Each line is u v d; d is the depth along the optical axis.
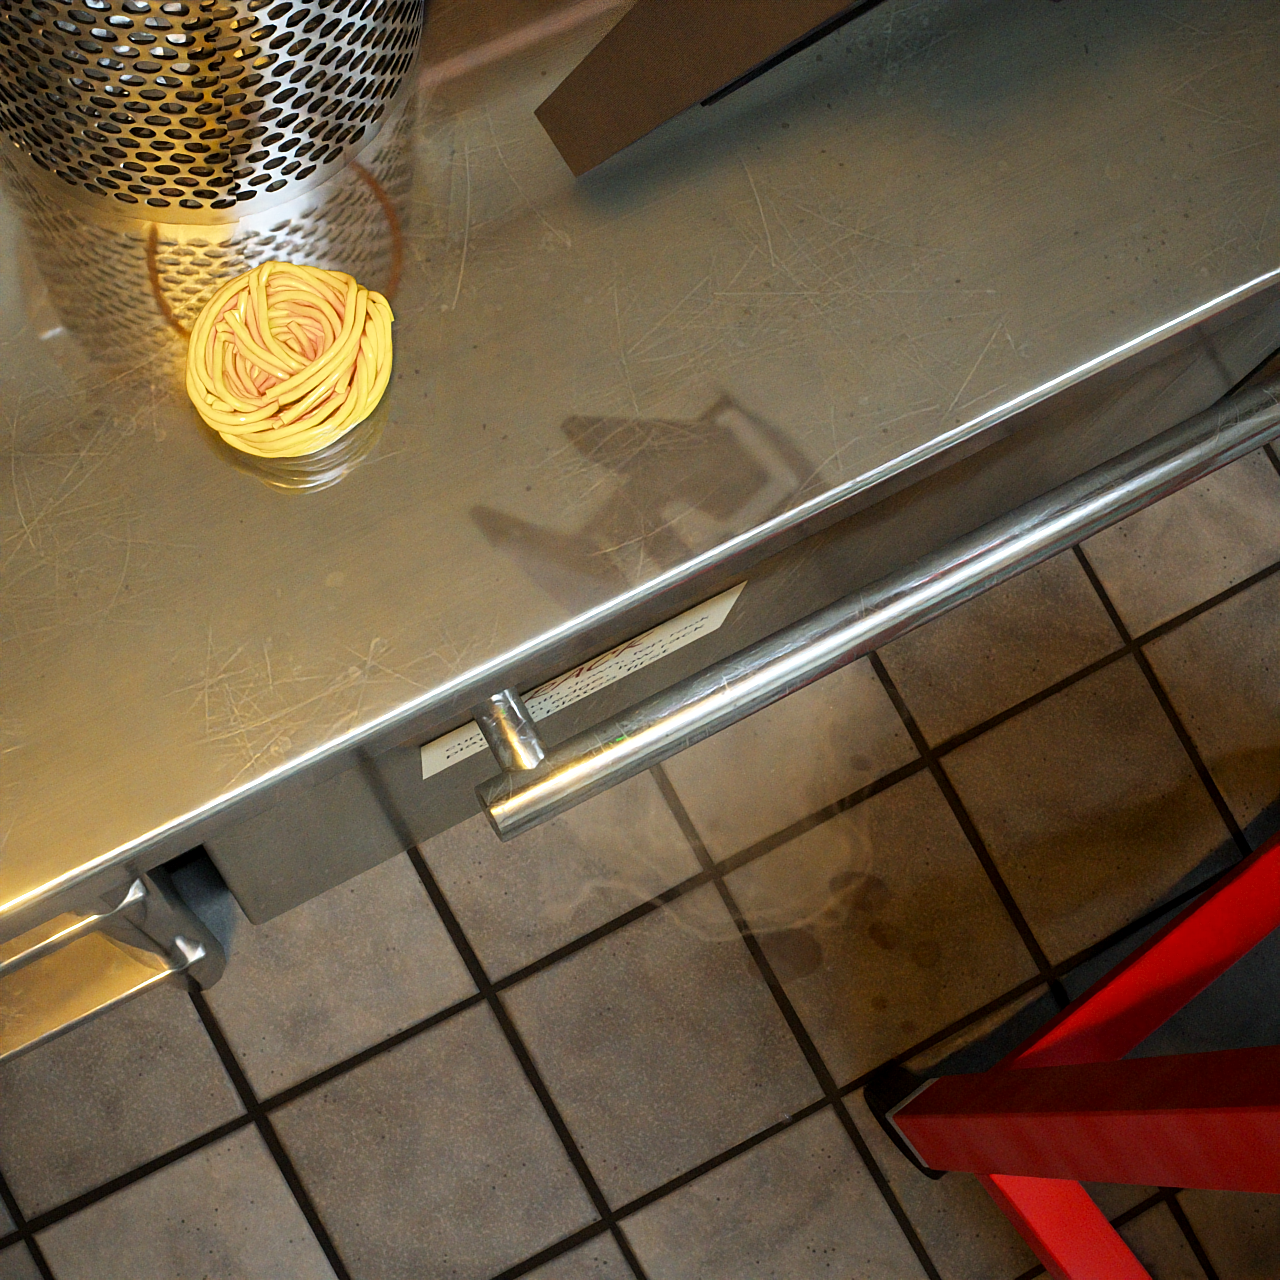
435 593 0.548
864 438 0.569
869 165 0.585
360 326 0.535
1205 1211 1.389
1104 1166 0.958
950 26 0.596
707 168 0.580
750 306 0.573
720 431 0.565
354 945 1.367
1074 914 1.420
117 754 0.532
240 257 0.561
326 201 0.566
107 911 0.819
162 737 0.534
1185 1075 0.866
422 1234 1.335
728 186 0.579
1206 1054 0.874
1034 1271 1.372
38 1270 1.306
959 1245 1.369
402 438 0.555
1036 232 0.586
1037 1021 1.403
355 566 0.547
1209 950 1.209
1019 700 1.446
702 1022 1.381
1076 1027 1.193
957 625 1.452
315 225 0.565
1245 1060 0.819
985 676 1.446
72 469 0.545
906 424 0.571
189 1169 1.328
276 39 0.573
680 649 1.046
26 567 0.538
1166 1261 1.380
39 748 0.530
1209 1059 0.862
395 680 0.543
